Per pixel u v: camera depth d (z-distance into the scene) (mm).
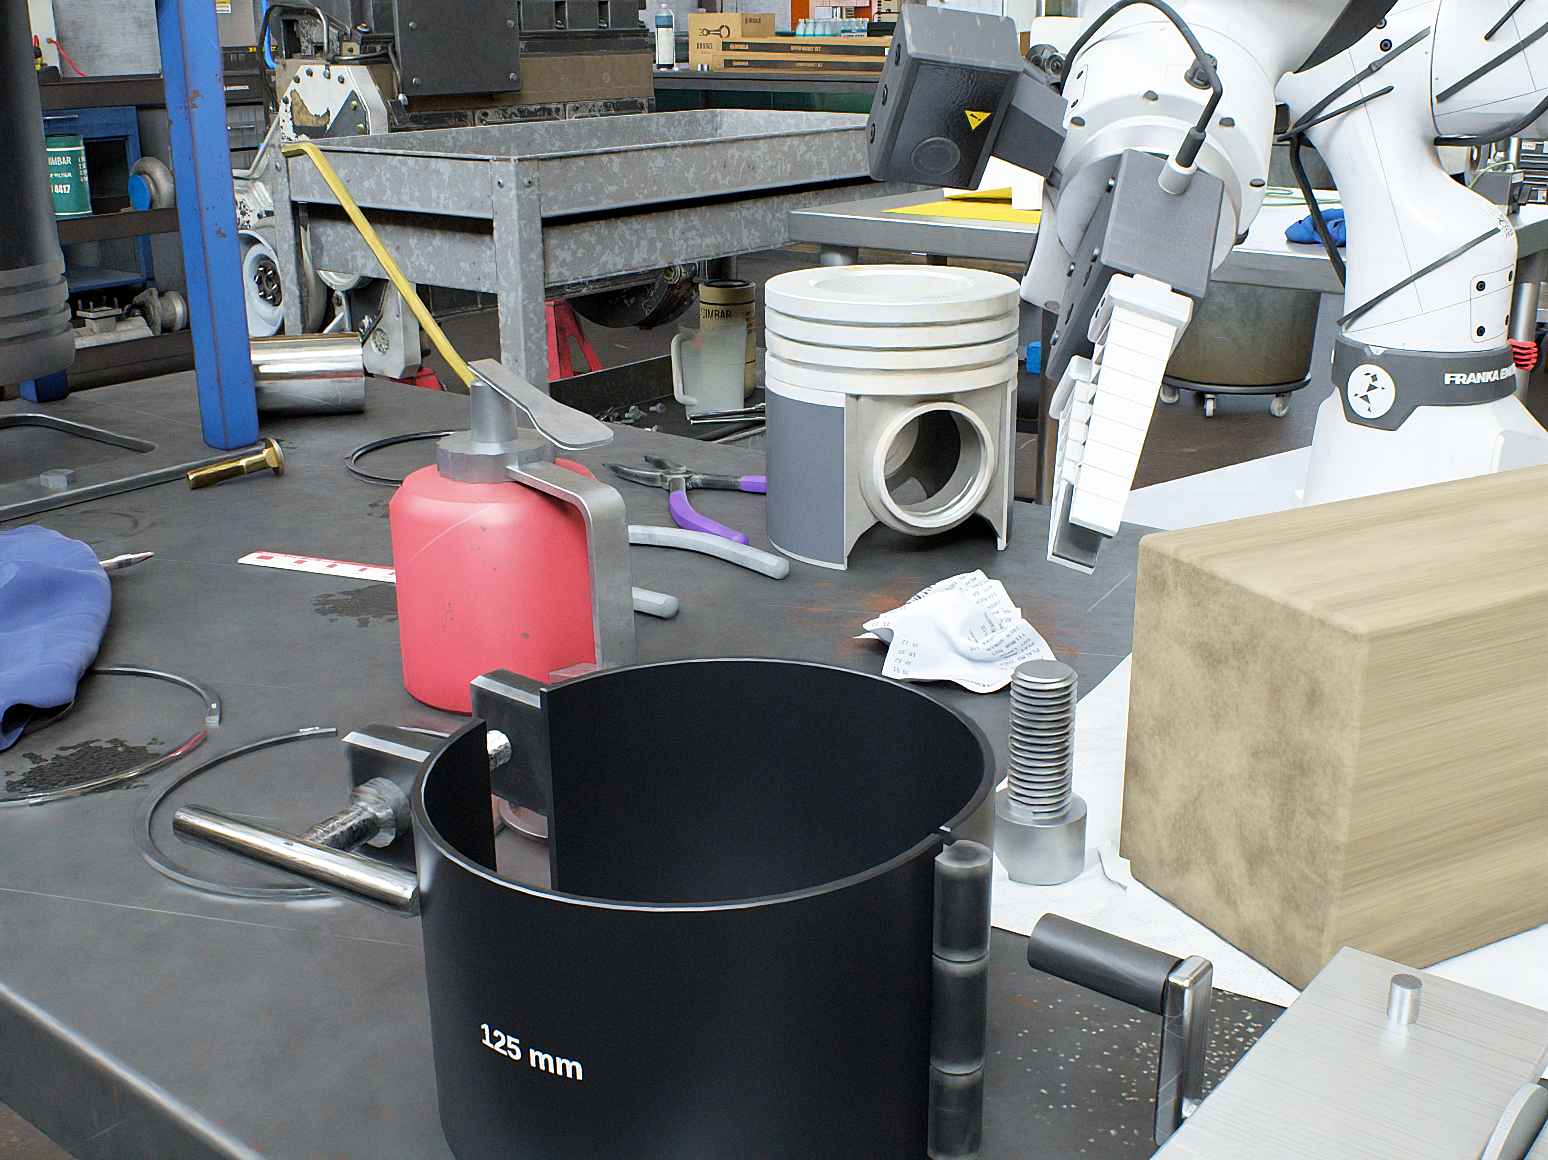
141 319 5287
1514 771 458
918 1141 385
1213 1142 298
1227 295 4685
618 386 2845
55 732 633
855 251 2308
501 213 1982
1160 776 496
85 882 523
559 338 4968
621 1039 348
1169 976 326
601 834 472
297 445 1057
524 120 4084
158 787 581
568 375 4975
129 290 7071
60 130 6204
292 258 2258
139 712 652
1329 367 5543
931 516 815
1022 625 679
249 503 932
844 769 469
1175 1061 329
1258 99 661
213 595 783
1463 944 470
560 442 596
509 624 631
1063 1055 433
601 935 341
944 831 370
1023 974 470
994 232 2104
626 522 608
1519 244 2106
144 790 585
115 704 659
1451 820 451
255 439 1024
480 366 642
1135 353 580
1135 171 624
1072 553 570
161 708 655
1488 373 1127
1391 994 333
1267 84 674
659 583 795
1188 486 1332
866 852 473
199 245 974
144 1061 432
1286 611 438
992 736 625
